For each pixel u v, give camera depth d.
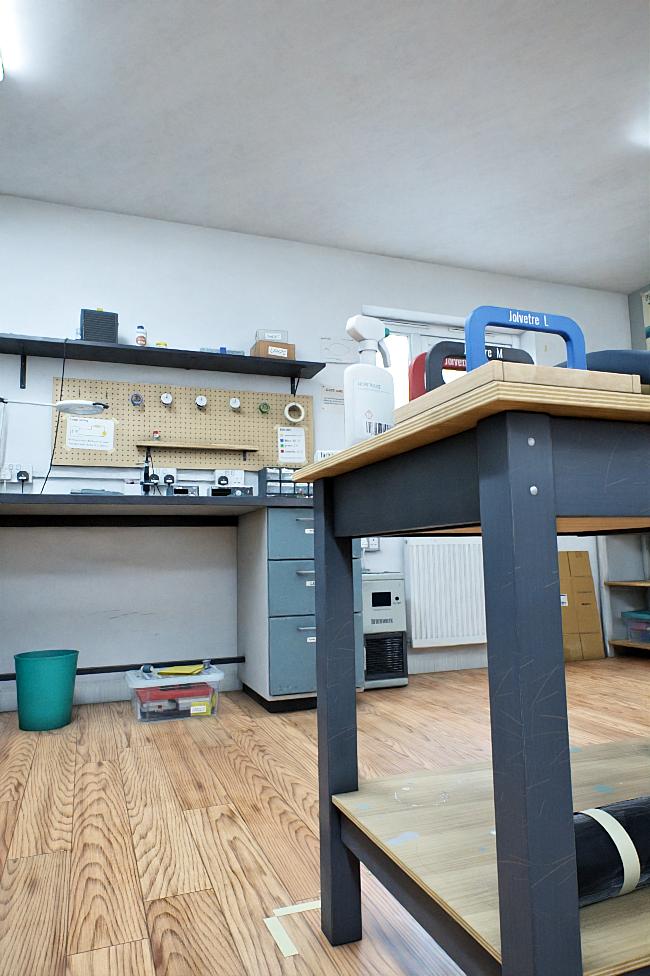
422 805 1.032
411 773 1.186
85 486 3.062
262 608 2.761
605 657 3.957
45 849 1.447
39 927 1.136
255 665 2.856
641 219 3.423
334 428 3.545
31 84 2.372
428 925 0.806
